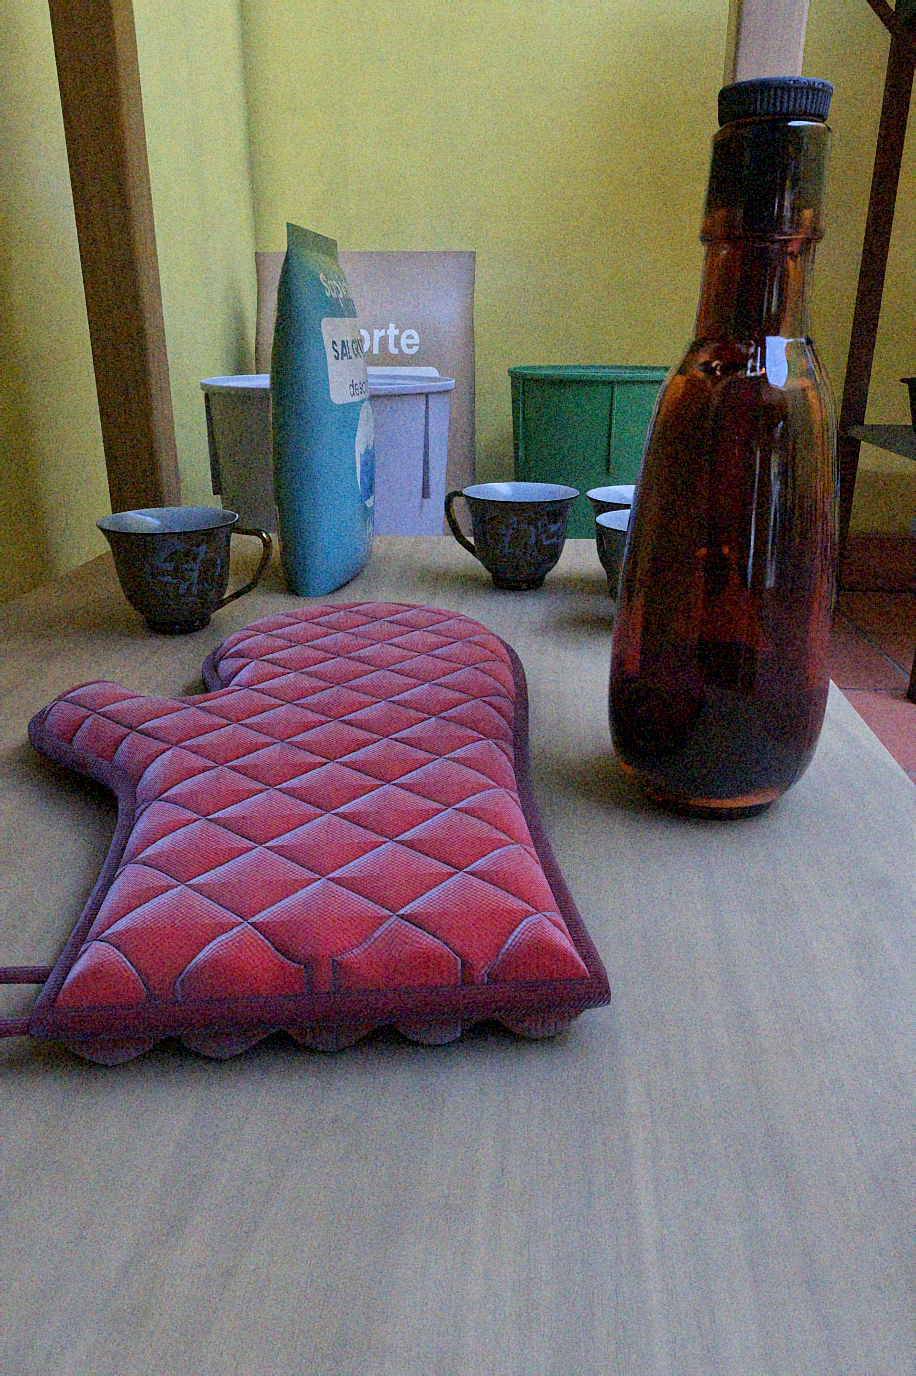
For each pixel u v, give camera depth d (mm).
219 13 1117
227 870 236
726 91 260
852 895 276
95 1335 156
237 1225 175
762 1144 193
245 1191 182
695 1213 178
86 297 676
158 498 722
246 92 1222
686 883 282
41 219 741
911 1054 216
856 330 1178
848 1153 191
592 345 1292
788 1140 194
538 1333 157
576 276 1264
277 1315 159
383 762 294
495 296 1281
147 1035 203
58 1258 169
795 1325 158
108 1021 202
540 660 468
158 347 705
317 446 547
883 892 278
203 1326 158
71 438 799
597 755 365
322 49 1198
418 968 209
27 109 716
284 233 1275
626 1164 188
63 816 320
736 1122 198
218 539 487
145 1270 167
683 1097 204
